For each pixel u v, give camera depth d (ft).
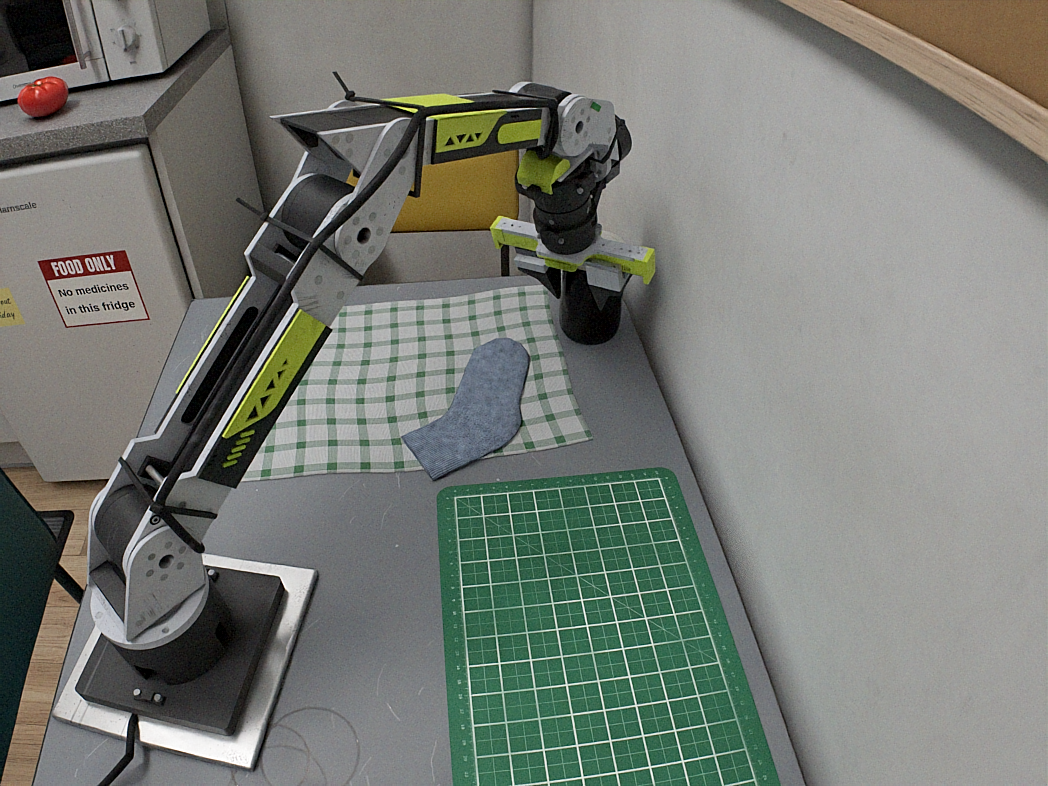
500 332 2.871
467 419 2.441
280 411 1.558
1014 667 0.873
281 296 1.389
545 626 1.853
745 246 1.818
